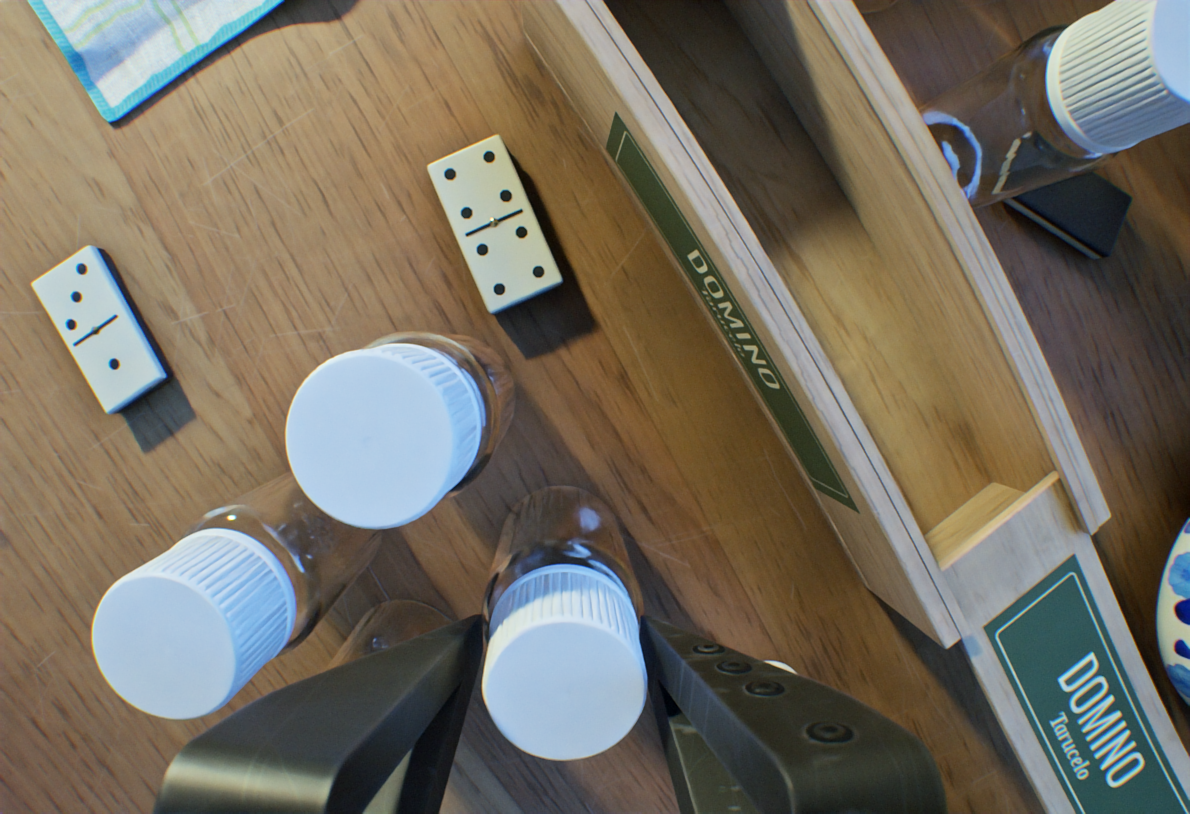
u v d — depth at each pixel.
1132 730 0.169
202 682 0.101
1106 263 0.200
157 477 0.180
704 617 0.201
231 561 0.112
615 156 0.167
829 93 0.157
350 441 0.098
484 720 0.198
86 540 0.180
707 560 0.198
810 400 0.144
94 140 0.167
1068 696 0.165
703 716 0.092
